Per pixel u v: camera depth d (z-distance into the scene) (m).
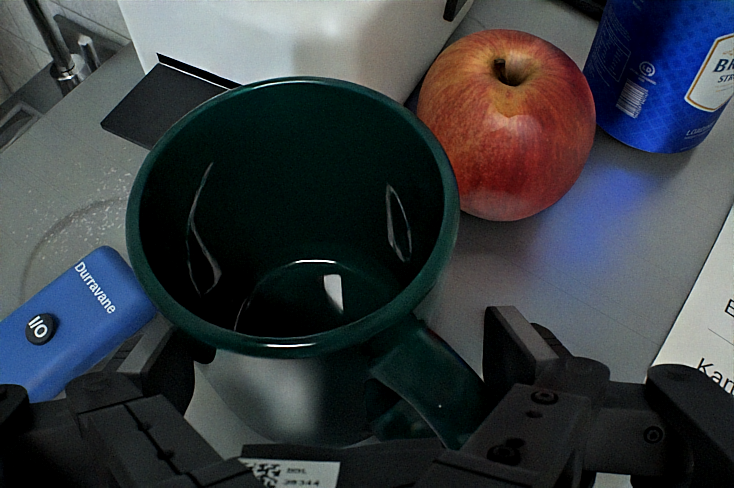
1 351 0.206
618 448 0.110
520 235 0.249
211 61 0.227
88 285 0.220
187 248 0.179
